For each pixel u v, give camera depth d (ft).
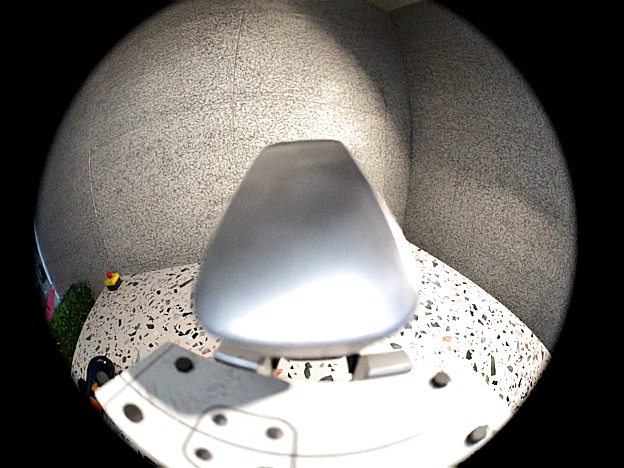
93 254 1.433
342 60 1.899
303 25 1.296
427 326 1.092
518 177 1.018
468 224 2.351
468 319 0.997
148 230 1.978
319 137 2.483
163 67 0.925
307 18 1.190
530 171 0.698
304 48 1.618
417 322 1.158
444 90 1.728
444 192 2.775
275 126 2.175
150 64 0.726
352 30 1.505
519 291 1.136
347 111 2.423
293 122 2.237
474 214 2.177
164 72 0.998
